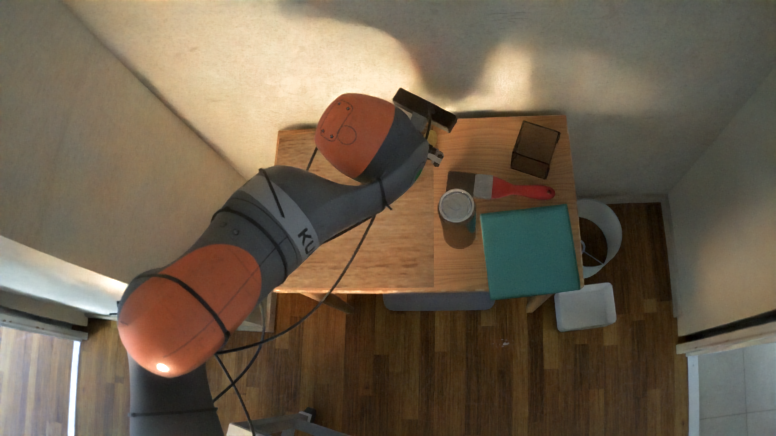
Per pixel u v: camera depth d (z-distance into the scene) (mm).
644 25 756
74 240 777
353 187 681
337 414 1508
